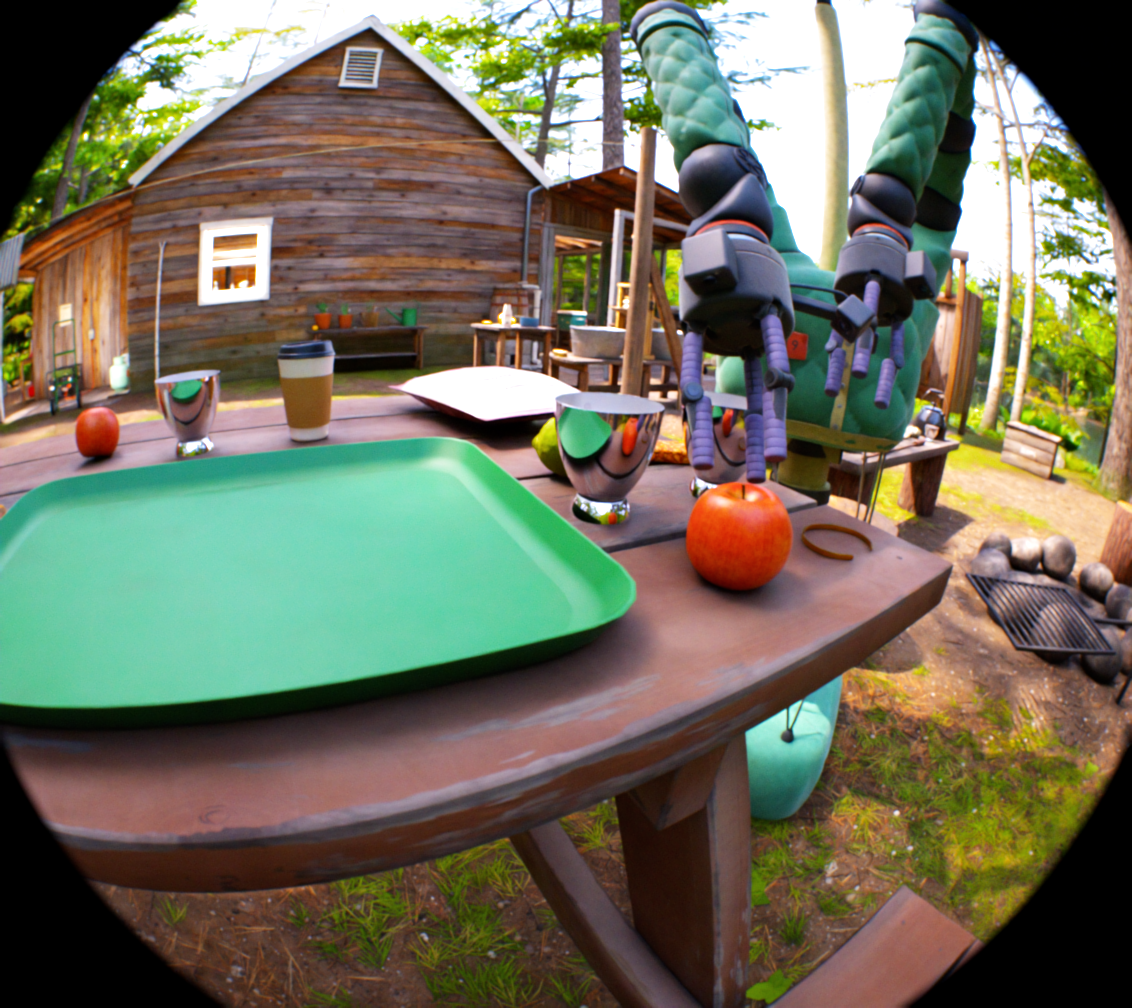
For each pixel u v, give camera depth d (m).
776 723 0.911
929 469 2.515
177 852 0.105
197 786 0.130
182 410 0.438
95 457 0.433
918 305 0.639
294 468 0.420
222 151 4.586
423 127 5.849
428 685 0.194
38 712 0.107
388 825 0.142
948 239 0.622
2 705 0.093
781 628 0.257
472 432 0.604
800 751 0.842
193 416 0.450
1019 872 0.530
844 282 0.415
